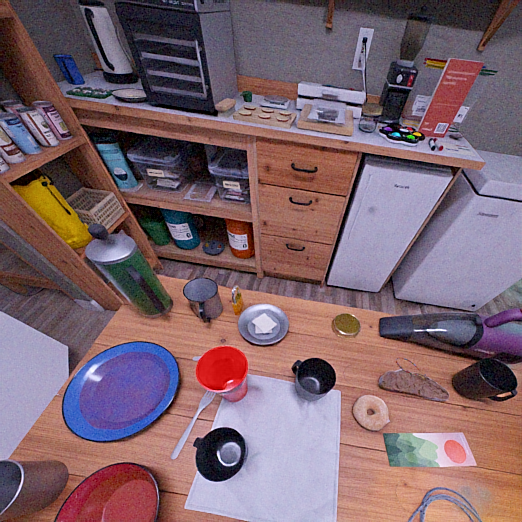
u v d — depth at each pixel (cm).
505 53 95.9
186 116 91.2
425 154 90.1
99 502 34.0
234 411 44.0
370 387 49.1
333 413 45.3
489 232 114.4
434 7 89.2
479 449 43.9
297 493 37.6
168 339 51.6
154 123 97.4
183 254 165.3
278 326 55.9
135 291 45.8
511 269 131.1
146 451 39.2
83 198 119.9
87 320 141.0
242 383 35.6
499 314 45.9
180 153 121.0
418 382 49.1
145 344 48.0
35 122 84.4
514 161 111.0
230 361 40.5
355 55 102.2
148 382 45.7
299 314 58.8
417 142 91.2
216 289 53.8
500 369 45.9
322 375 46.5
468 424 46.4
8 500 33.4
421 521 36.3
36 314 140.5
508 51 95.4
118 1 72.3
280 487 37.9
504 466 42.5
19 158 81.4
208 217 187.8
